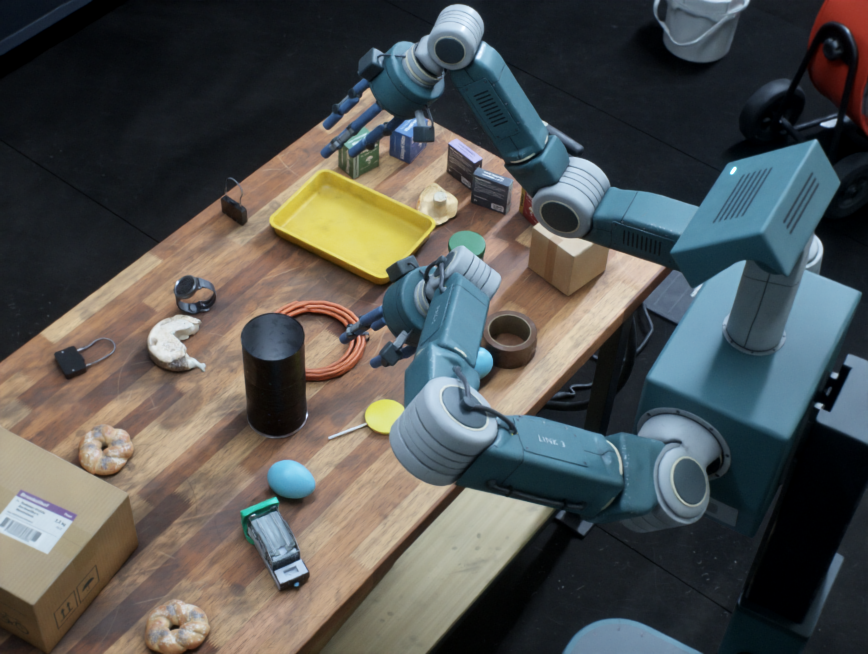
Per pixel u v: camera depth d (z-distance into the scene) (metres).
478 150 2.860
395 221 2.711
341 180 2.743
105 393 2.410
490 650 3.051
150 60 4.346
